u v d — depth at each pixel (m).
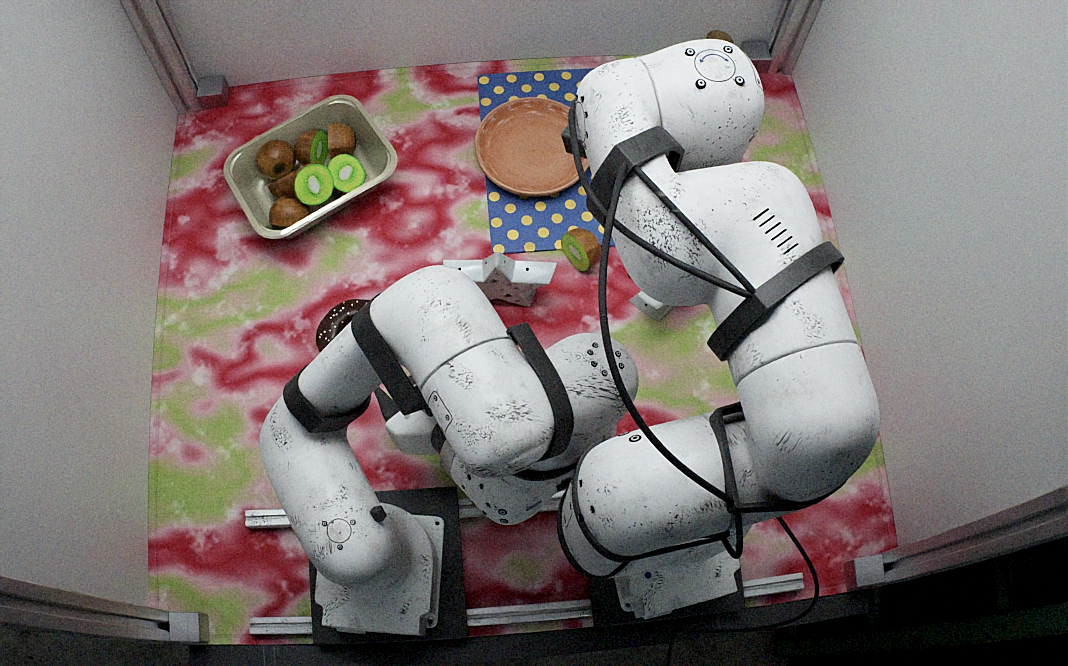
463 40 1.200
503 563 1.008
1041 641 1.482
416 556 0.908
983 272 0.784
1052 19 0.600
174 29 1.079
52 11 0.778
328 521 0.714
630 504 0.530
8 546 0.663
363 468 1.044
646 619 0.961
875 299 1.053
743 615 0.991
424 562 0.908
